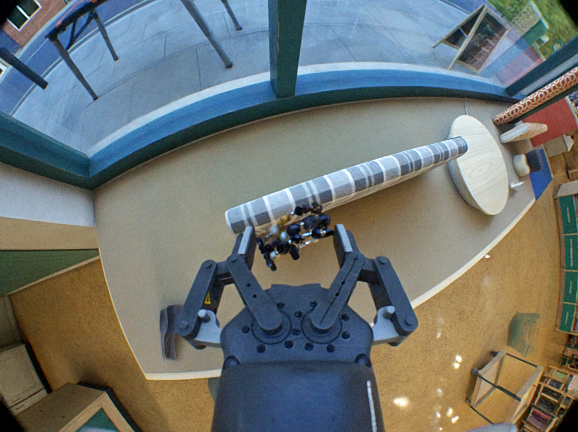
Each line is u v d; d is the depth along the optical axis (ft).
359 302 1.494
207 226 1.501
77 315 2.588
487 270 3.333
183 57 3.559
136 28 3.752
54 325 2.398
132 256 1.418
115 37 3.684
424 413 2.742
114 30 3.755
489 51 2.832
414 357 2.983
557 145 3.379
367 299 1.500
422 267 1.563
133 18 3.863
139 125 1.542
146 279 1.404
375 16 4.279
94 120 3.228
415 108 1.792
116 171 1.420
